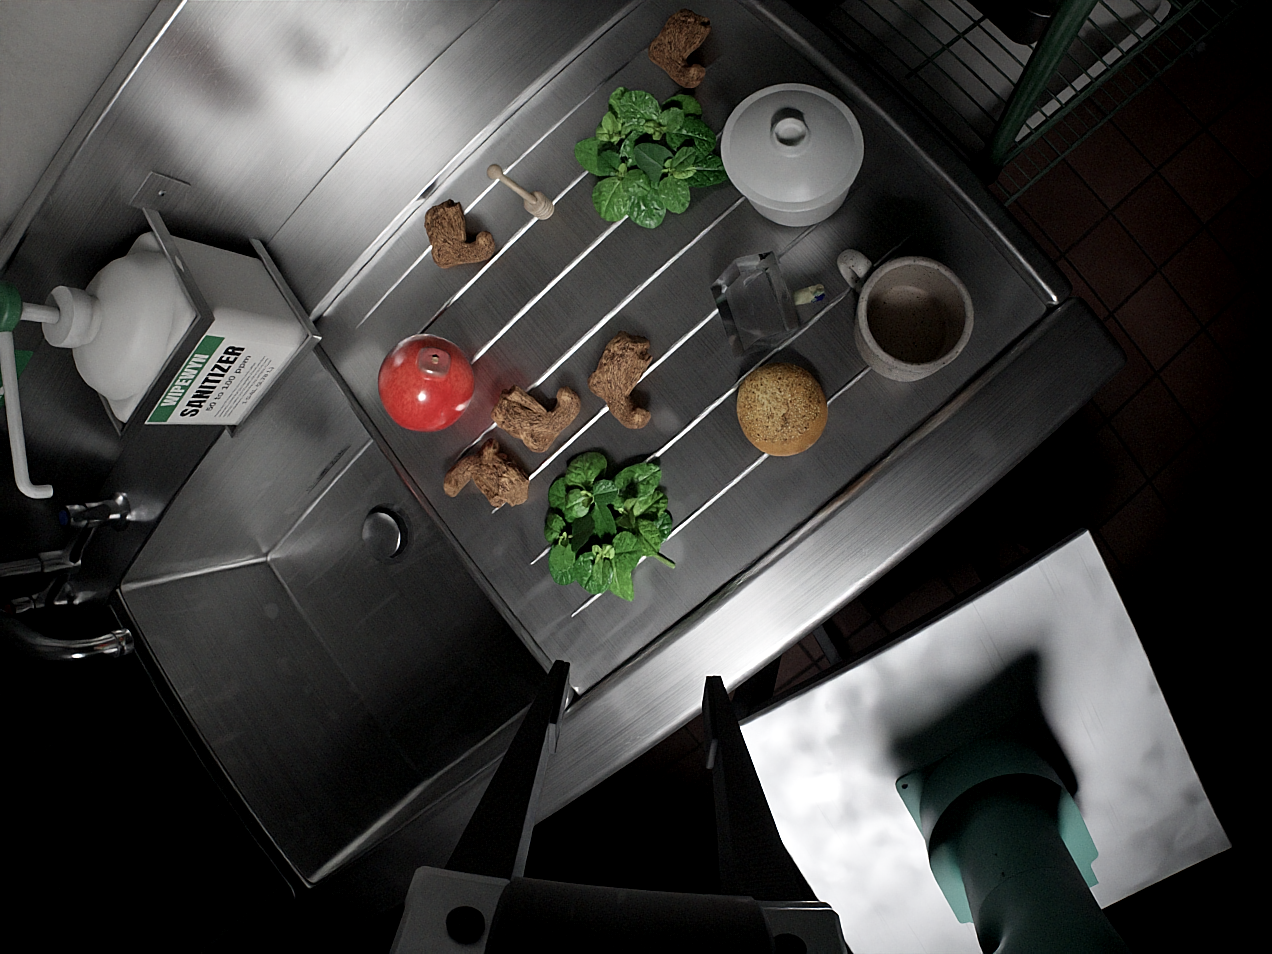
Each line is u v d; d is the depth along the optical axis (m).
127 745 1.087
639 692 0.625
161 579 0.858
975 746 0.536
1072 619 0.526
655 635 0.633
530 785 0.161
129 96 0.435
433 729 1.020
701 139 0.577
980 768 0.498
